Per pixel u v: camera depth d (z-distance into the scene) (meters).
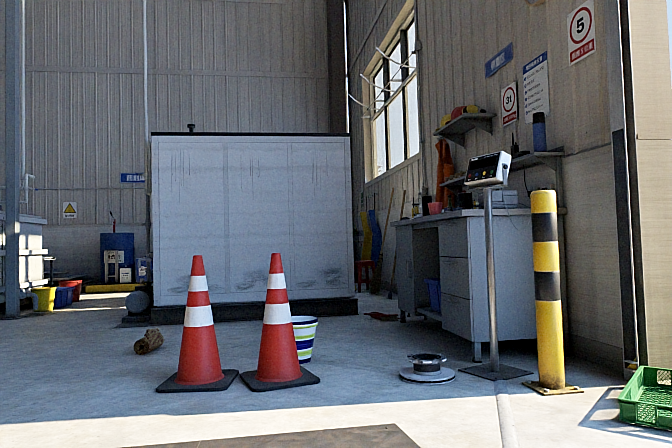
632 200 2.467
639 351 2.444
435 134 4.502
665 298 2.456
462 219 2.978
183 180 4.772
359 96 9.043
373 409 2.135
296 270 4.900
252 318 4.826
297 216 4.927
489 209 2.694
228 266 4.796
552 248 2.334
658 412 1.978
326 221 4.970
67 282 6.891
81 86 9.488
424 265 3.983
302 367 2.811
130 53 9.658
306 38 10.219
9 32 5.540
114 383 2.673
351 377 2.653
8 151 5.480
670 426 1.806
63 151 9.382
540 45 3.293
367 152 8.735
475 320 2.894
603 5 2.691
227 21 9.982
